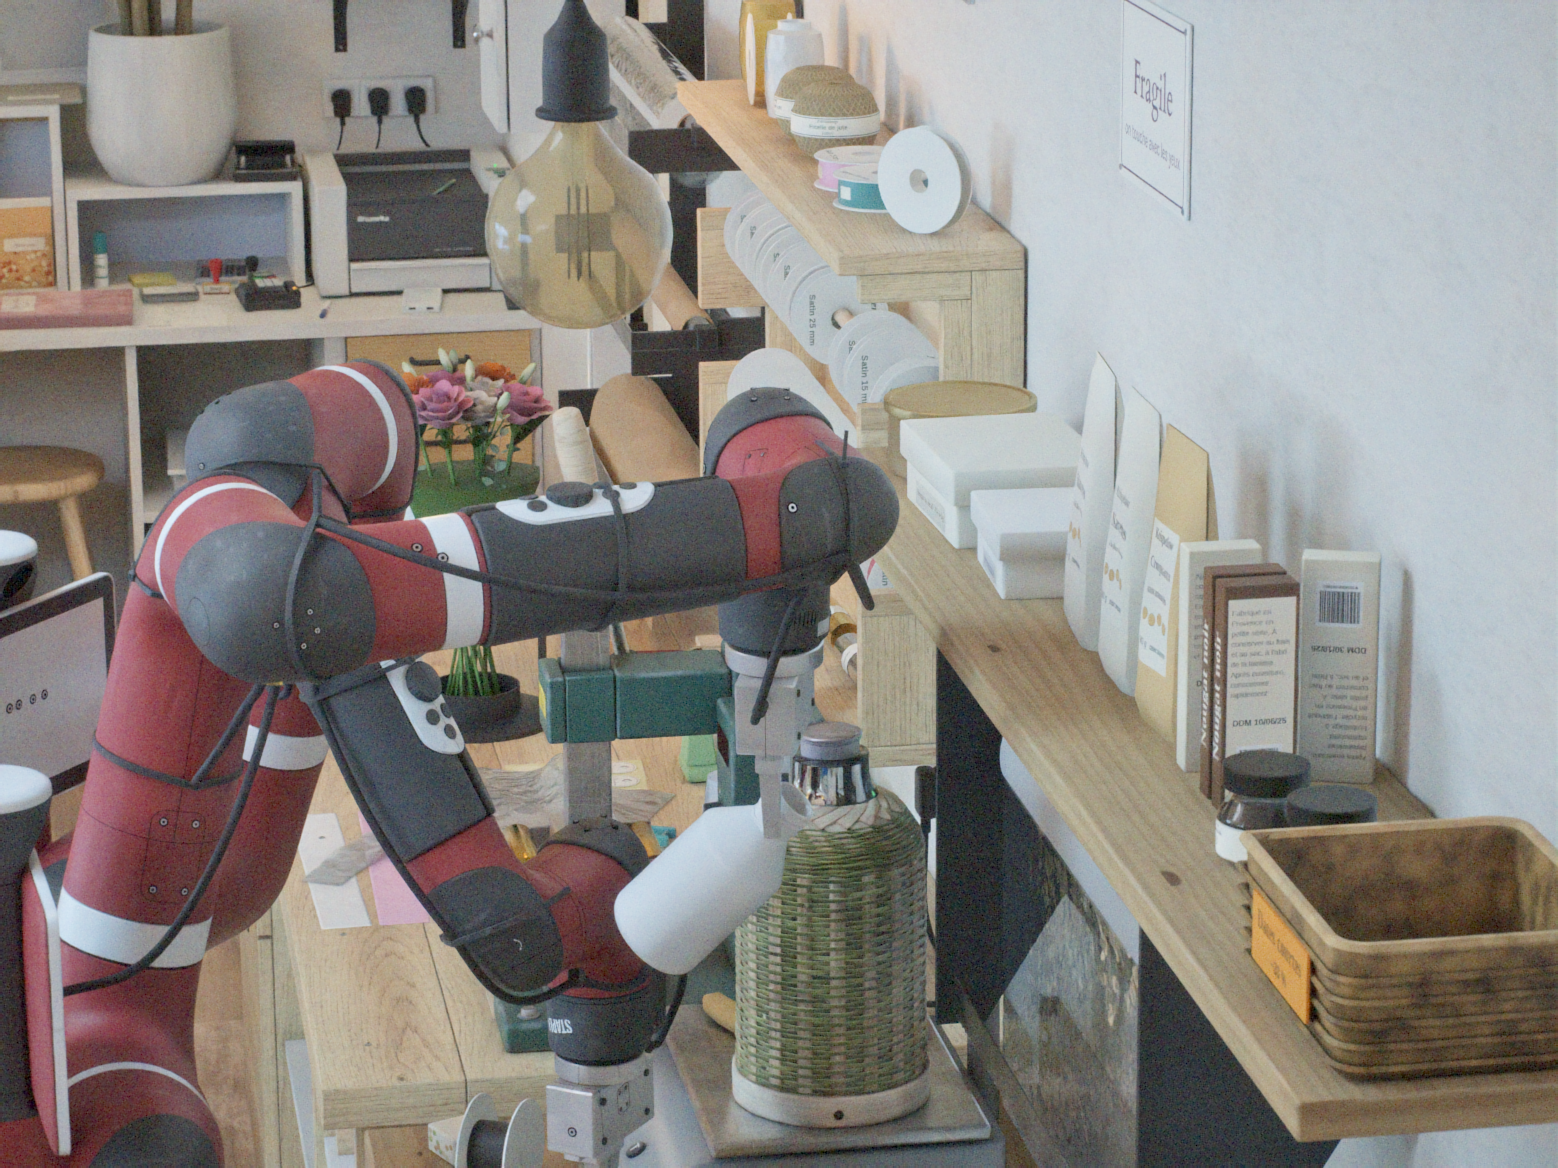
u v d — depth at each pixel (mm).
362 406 3446
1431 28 2821
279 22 8249
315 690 3342
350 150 8270
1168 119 3464
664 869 3317
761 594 3207
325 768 4931
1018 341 4012
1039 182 3938
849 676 4295
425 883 3366
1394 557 2955
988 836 3549
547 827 4239
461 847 3347
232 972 6924
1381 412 2967
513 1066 4078
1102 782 2959
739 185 5605
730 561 3029
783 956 3631
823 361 4450
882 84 4637
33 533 8415
